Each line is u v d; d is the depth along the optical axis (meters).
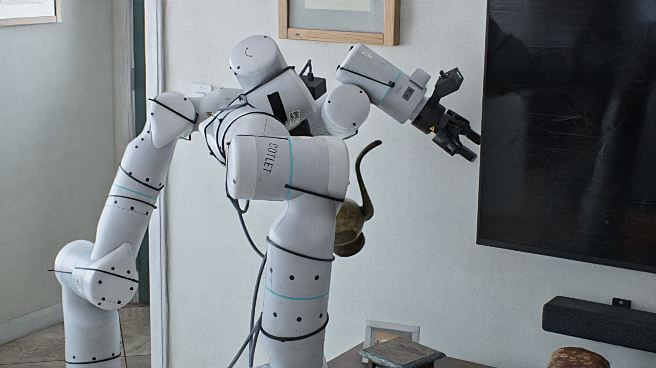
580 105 2.362
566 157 2.398
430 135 2.671
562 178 2.411
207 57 2.984
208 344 3.153
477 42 2.567
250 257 3.021
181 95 2.473
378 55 2.509
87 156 4.837
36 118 4.559
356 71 2.479
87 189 4.862
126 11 4.793
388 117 2.723
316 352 1.801
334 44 2.769
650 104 2.284
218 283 3.096
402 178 2.731
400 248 2.767
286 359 1.789
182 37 3.018
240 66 2.119
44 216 4.664
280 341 1.778
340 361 2.643
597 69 2.330
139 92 4.849
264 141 1.710
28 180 4.564
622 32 2.289
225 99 2.548
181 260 3.153
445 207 2.682
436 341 2.758
